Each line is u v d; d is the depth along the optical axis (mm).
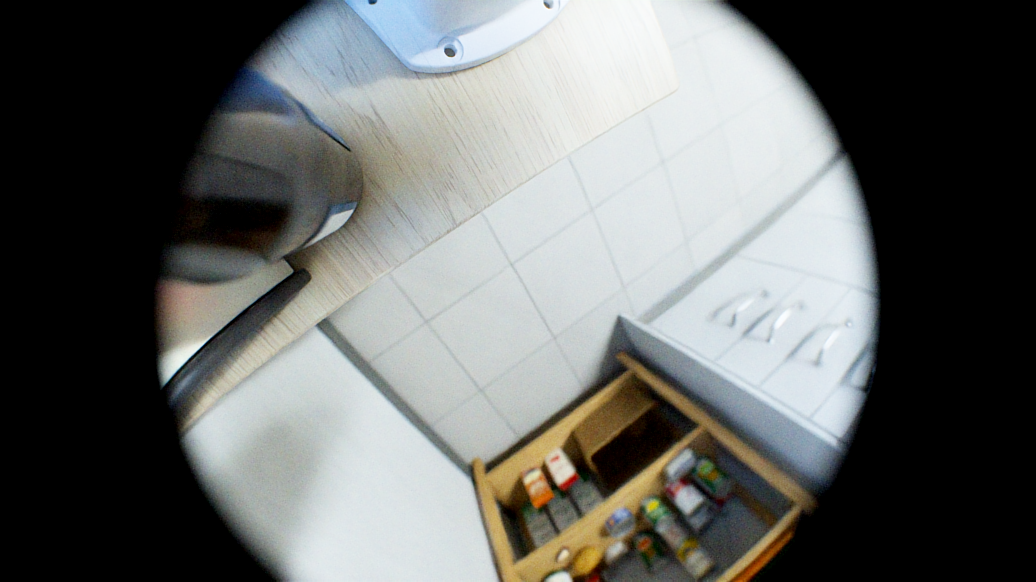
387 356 1007
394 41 177
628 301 1244
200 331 123
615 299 1221
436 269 971
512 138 226
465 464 1213
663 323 1081
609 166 1043
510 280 1059
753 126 1183
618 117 246
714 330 943
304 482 484
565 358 1234
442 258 966
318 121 111
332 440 623
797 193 1343
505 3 173
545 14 197
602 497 1230
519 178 237
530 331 1146
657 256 1221
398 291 955
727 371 819
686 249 1258
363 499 593
